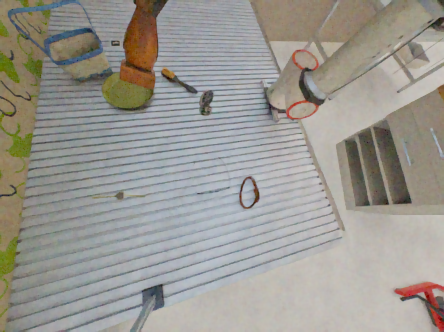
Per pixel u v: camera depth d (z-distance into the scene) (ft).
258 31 3.302
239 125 2.470
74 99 2.138
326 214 2.289
